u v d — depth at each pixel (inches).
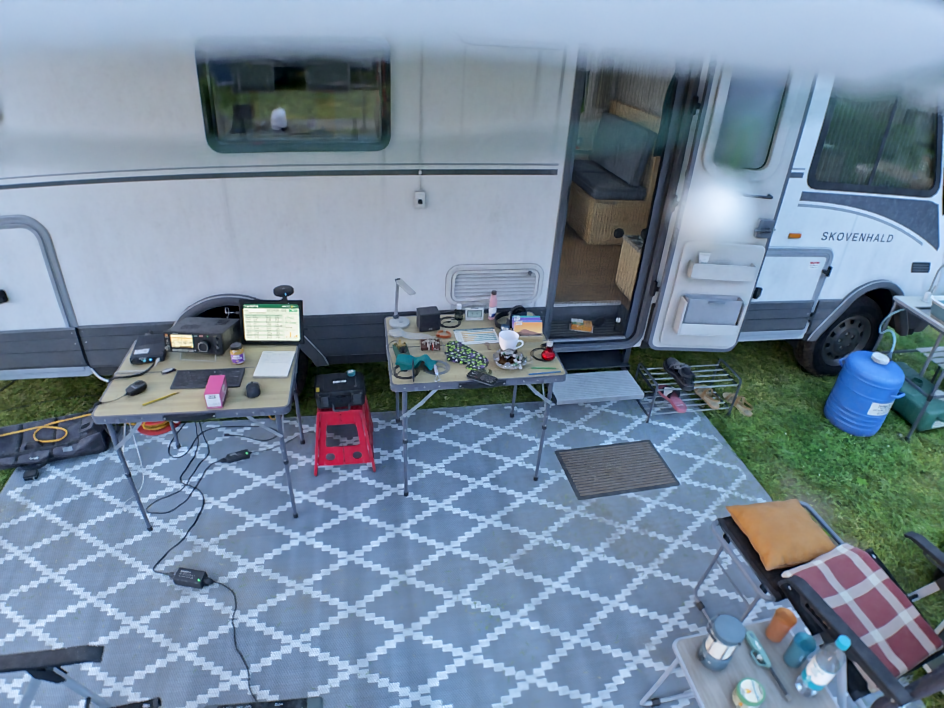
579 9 5.12
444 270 113.92
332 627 84.91
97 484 105.89
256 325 102.21
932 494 115.00
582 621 88.14
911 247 132.27
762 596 74.81
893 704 52.02
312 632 83.86
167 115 89.31
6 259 95.63
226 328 98.20
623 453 123.24
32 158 88.09
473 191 106.21
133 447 115.84
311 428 125.09
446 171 103.24
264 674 77.47
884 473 120.02
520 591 92.56
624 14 5.21
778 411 139.95
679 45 5.47
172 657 78.09
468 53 92.90
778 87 100.11
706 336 127.55
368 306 115.21
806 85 99.07
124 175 92.94
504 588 92.93
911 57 5.86
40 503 100.25
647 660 82.52
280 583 90.92
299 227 103.93
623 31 5.29
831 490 115.77
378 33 5.03
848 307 142.07
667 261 118.47
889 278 136.37
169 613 84.19
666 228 117.13
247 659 79.21
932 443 129.36
